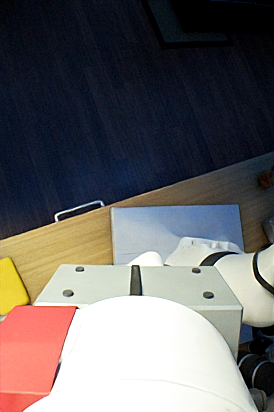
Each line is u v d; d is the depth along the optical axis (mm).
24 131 1349
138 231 582
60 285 166
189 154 1662
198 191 671
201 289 161
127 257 564
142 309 103
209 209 654
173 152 1625
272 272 338
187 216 629
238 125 1849
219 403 67
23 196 1295
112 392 65
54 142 1392
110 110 1533
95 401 64
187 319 103
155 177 1554
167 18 1808
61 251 538
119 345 83
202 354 85
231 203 700
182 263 548
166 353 80
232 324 142
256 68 2035
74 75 1496
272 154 786
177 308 109
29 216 1288
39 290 511
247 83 1964
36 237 526
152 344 83
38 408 68
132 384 67
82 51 1541
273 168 765
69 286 165
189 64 1799
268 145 1918
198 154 1685
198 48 1858
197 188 672
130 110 1577
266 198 746
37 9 1492
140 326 92
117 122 1534
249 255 417
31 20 1467
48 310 107
